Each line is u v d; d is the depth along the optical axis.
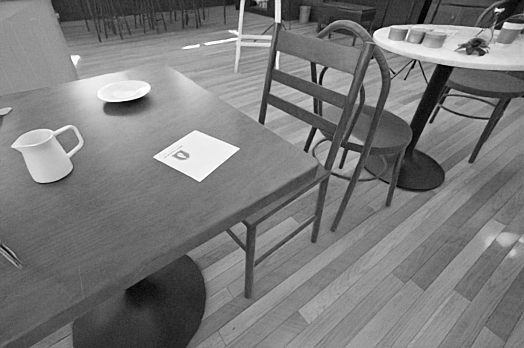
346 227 1.326
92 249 0.374
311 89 0.934
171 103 0.739
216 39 4.259
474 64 1.014
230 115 0.683
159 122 0.656
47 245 0.380
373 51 0.759
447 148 1.864
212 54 3.617
